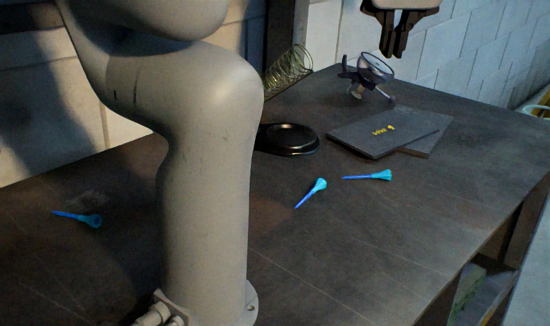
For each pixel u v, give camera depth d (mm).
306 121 1095
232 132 455
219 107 435
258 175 893
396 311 634
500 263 1299
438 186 892
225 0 414
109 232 737
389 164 950
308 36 1462
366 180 897
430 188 885
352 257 716
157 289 630
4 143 908
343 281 673
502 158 992
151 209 790
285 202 824
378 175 894
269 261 699
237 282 565
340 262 705
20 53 874
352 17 1599
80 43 477
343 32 1591
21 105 905
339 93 1242
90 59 484
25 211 772
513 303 1938
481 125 1117
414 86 1304
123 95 480
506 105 3326
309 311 625
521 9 2812
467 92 2675
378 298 651
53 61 922
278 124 1030
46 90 928
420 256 726
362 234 762
